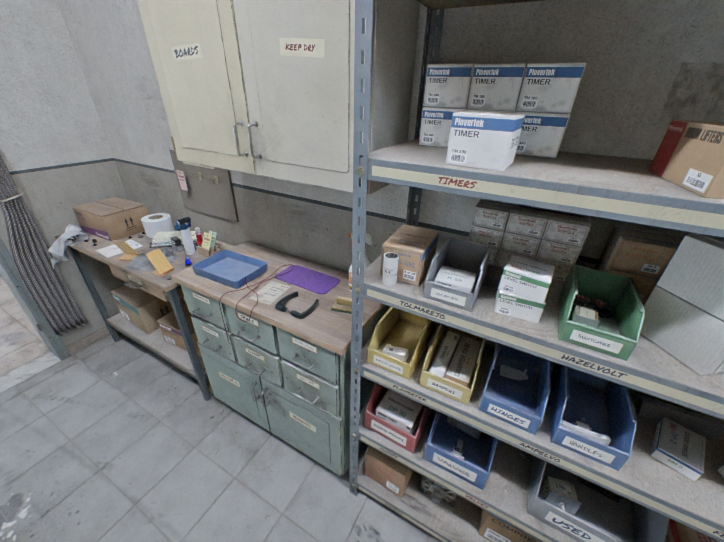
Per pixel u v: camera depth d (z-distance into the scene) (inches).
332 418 50.04
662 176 23.84
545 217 34.00
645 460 31.11
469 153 25.09
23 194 69.49
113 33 62.34
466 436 47.78
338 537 52.30
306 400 48.84
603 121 32.36
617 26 29.08
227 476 60.05
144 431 67.39
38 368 81.43
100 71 69.53
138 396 74.93
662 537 32.98
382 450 47.01
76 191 77.48
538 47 32.38
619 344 24.90
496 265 38.44
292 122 36.88
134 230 75.66
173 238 67.26
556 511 36.63
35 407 71.64
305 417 54.15
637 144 31.84
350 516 54.93
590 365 26.07
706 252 23.07
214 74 39.48
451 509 52.24
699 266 23.54
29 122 67.45
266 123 38.78
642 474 29.93
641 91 30.11
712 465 30.86
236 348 55.98
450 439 47.29
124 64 64.66
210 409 72.45
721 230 18.73
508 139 23.25
